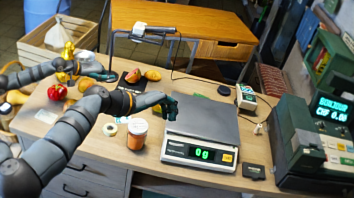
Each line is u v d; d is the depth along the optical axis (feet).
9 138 3.890
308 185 3.179
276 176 3.363
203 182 3.225
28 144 3.376
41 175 1.188
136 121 3.190
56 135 1.357
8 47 9.126
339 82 3.463
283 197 3.313
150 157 3.300
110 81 4.182
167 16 6.048
